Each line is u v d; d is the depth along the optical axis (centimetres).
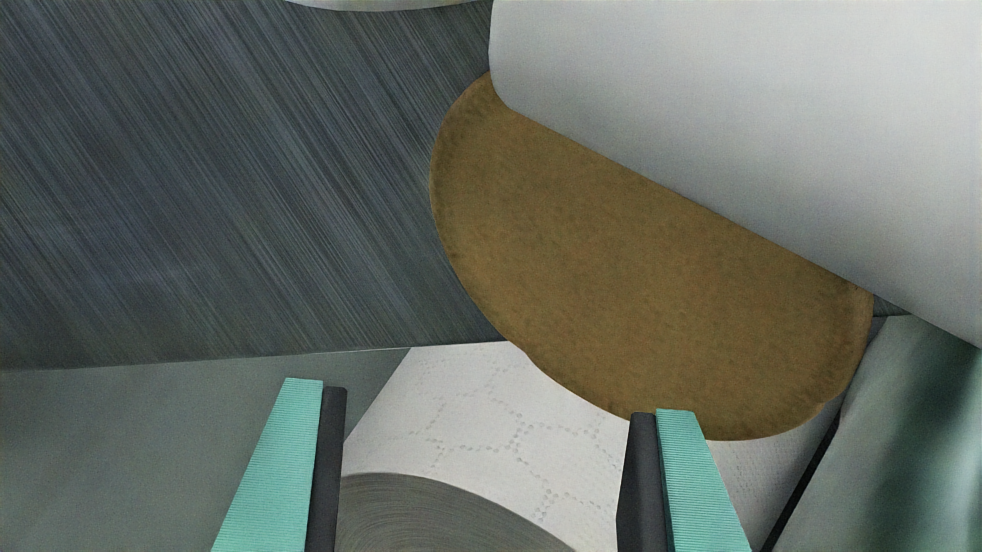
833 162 28.6
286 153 47.3
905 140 27.9
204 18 45.7
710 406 43.0
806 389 41.5
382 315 49.4
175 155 49.0
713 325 41.6
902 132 27.9
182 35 46.3
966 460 52.2
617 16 28.8
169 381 73.0
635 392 43.8
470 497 61.7
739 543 18.6
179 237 50.9
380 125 45.4
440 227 43.6
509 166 41.7
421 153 45.4
